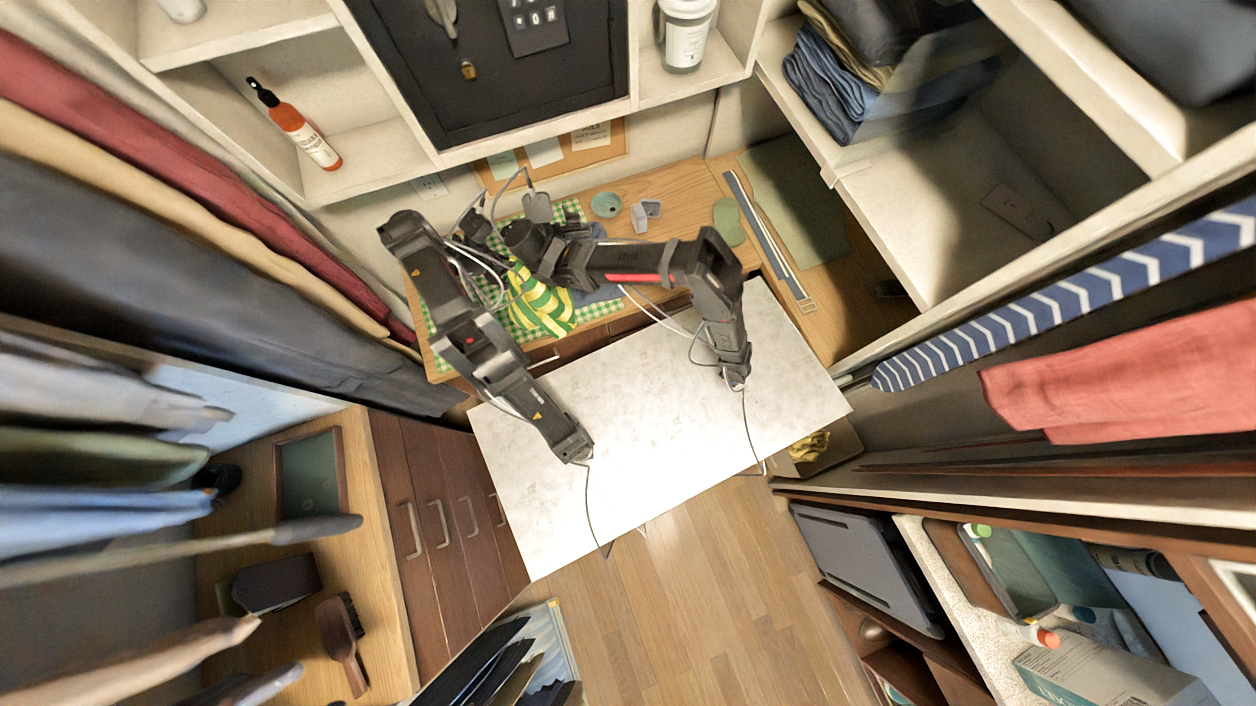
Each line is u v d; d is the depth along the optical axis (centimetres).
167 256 43.9
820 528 138.4
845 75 62.3
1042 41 36.3
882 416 129.7
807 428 82.0
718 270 50.7
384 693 69.1
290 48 56.9
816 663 147.8
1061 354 47.3
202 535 77.3
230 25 45.0
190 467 43.9
